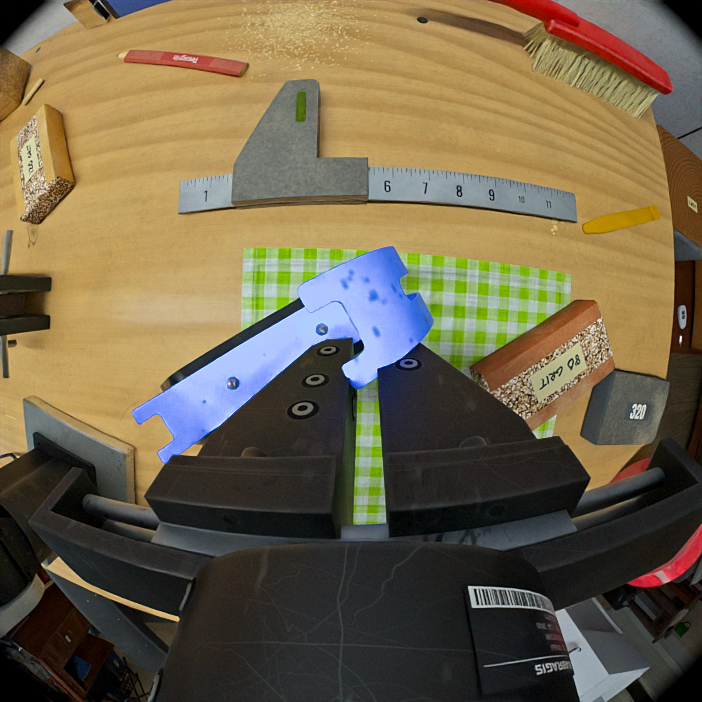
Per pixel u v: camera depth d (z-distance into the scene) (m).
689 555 0.129
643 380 0.207
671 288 0.223
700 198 0.252
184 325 0.214
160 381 0.219
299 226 0.208
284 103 0.176
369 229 0.210
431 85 0.194
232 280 0.211
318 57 0.188
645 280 0.221
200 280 0.210
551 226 0.213
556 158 0.204
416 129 0.200
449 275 0.214
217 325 0.215
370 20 0.182
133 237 0.203
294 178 0.185
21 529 0.125
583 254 0.216
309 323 0.198
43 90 0.168
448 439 0.065
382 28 0.184
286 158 0.182
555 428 0.236
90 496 0.056
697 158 0.243
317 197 0.190
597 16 0.163
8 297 0.157
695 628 0.741
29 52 0.151
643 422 0.213
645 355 0.231
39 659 0.629
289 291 0.213
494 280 0.216
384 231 0.210
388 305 0.103
